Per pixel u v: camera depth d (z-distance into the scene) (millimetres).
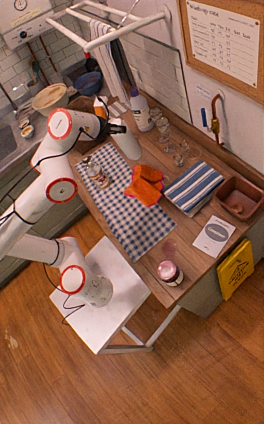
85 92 1447
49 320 1381
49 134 530
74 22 1495
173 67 994
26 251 659
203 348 1408
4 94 1333
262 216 1129
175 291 836
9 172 1181
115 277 984
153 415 1109
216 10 639
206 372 1315
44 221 1566
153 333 1441
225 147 1140
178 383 1257
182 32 794
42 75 1514
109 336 829
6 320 1301
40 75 1501
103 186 1065
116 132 769
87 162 1040
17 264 1474
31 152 1235
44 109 1264
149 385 1228
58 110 518
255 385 1277
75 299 901
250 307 1589
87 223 1893
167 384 1245
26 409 940
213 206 1056
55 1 1293
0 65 1212
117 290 950
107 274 988
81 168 1142
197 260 912
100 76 1493
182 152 1228
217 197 1017
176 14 780
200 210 1042
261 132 887
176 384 1251
